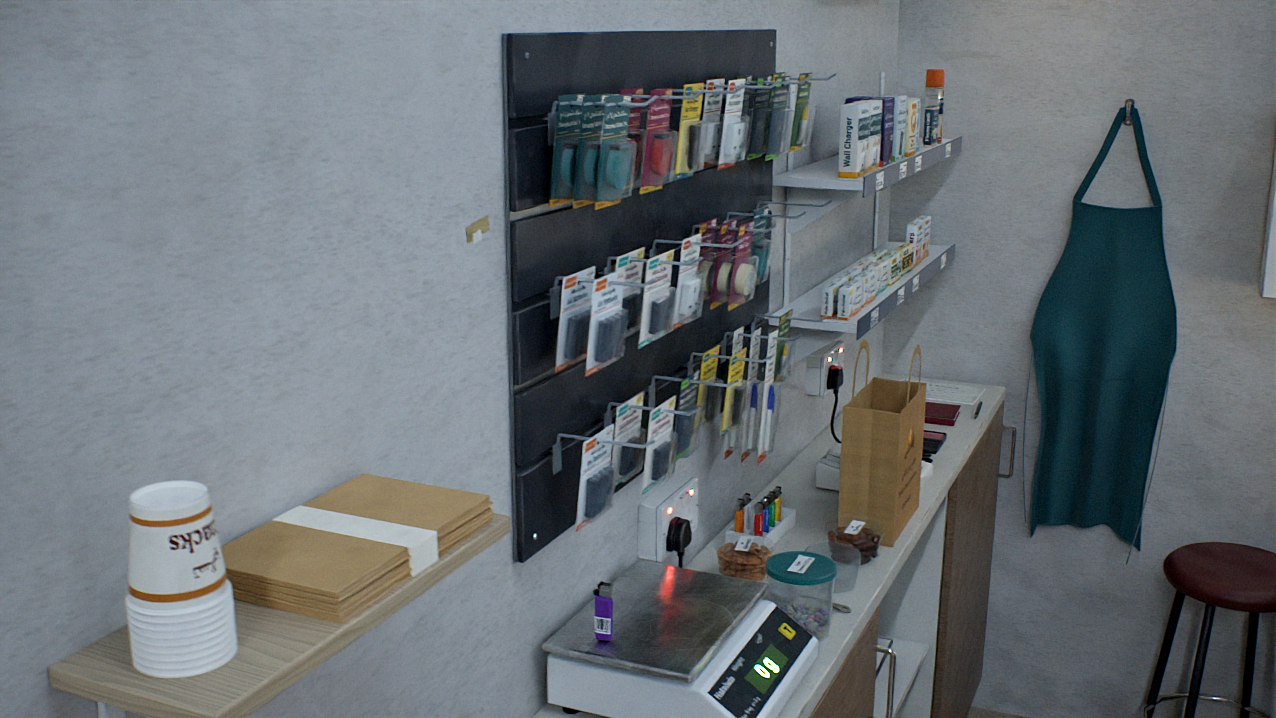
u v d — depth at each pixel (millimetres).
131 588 919
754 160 2214
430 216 1346
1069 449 3175
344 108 1194
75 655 953
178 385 1035
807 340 2503
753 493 2460
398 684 1383
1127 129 2972
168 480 1035
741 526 2220
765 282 2339
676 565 2121
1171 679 3223
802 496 2464
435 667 1451
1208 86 2880
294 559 1064
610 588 1639
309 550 1082
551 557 1693
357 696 1314
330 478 1235
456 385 1429
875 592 2050
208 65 1026
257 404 1126
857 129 2297
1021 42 3024
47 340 909
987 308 3201
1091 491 3159
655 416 1711
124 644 972
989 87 3077
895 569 2164
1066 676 3334
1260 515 3046
